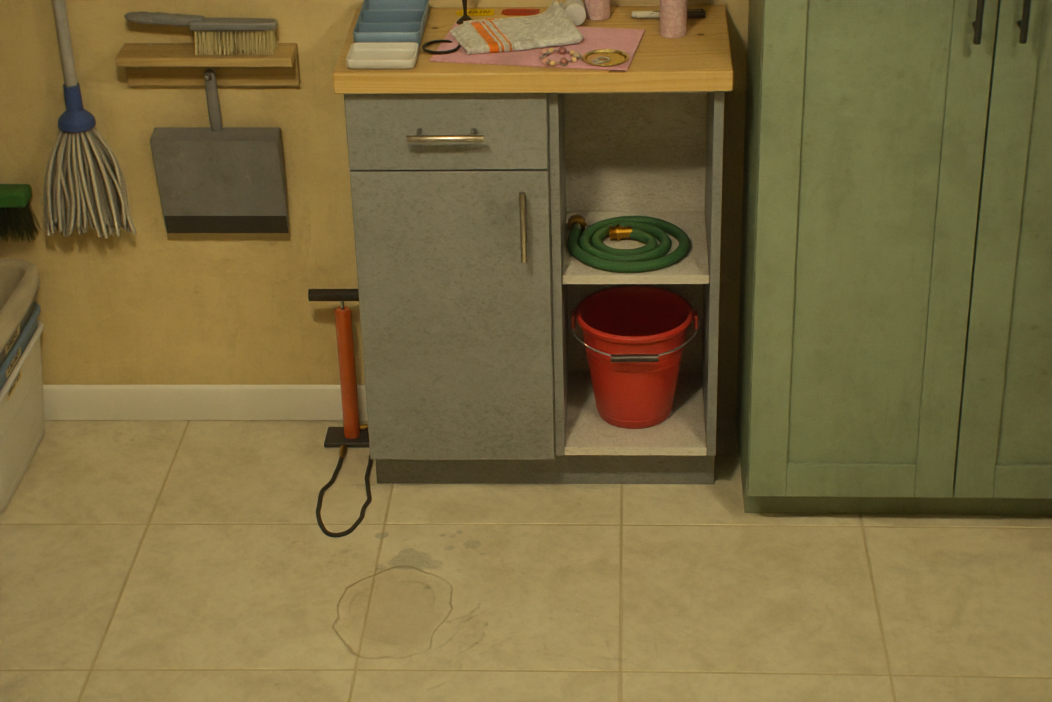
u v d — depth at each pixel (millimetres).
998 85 3385
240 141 3880
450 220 3654
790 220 3517
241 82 3881
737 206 3977
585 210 3987
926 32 3355
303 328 4150
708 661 3480
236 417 4249
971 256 3534
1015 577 3682
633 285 4002
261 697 3425
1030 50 3354
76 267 4108
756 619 3584
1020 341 3617
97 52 3887
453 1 3805
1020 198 3479
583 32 3652
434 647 3534
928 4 3332
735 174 3945
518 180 3610
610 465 3972
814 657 3484
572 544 3808
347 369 4075
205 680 3471
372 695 3421
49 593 3714
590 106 3883
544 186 3614
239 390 4219
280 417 4244
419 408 3844
